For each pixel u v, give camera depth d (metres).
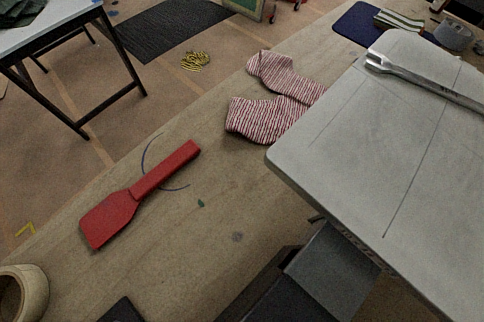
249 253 0.292
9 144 1.361
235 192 0.332
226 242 0.298
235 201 0.325
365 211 0.162
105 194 0.324
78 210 0.310
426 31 0.562
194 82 1.621
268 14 2.098
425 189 0.171
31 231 1.093
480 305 0.127
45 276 0.261
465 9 0.893
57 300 0.251
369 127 0.199
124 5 2.215
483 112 0.208
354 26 0.545
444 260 0.143
